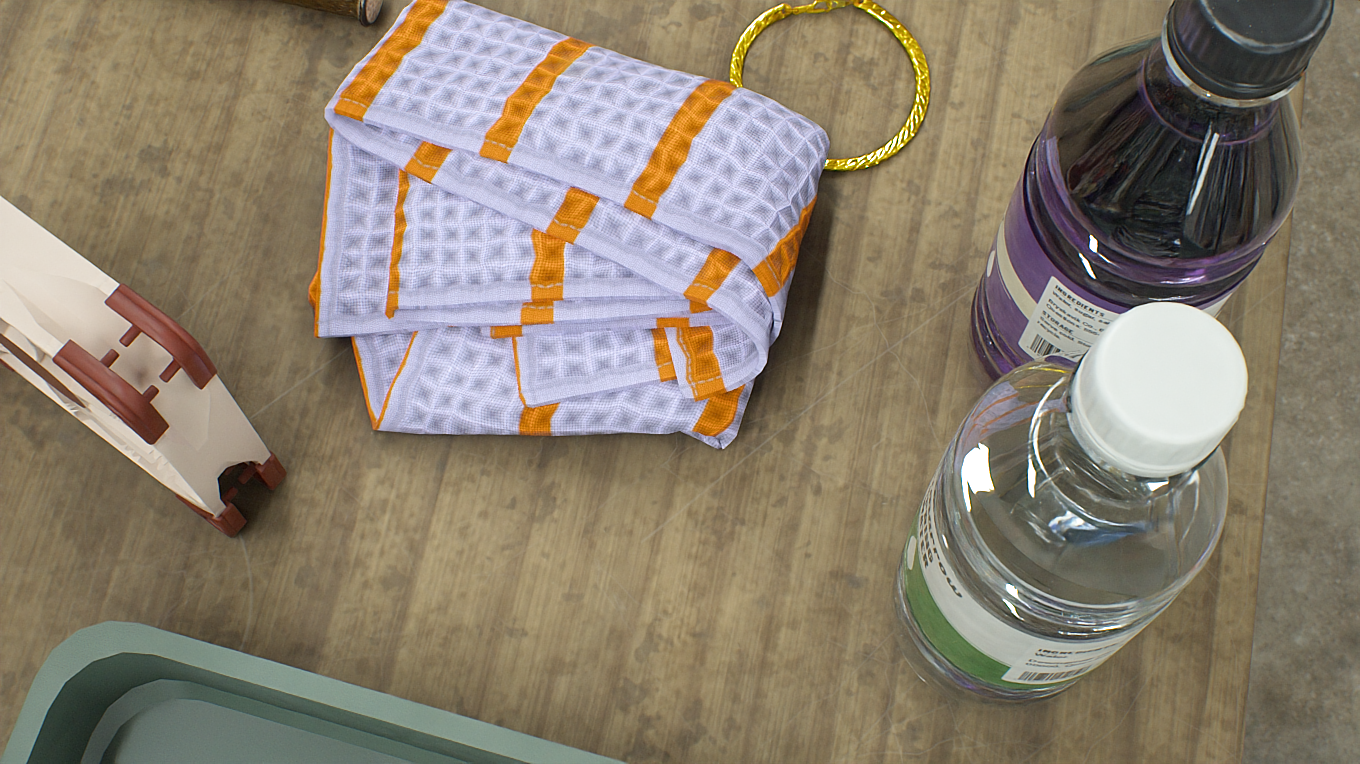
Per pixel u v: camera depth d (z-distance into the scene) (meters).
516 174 0.550
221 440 0.487
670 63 0.599
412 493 0.546
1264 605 1.412
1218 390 0.340
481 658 0.528
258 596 0.534
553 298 0.538
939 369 0.560
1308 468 1.452
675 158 0.544
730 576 0.537
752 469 0.549
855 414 0.555
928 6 0.607
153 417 0.441
